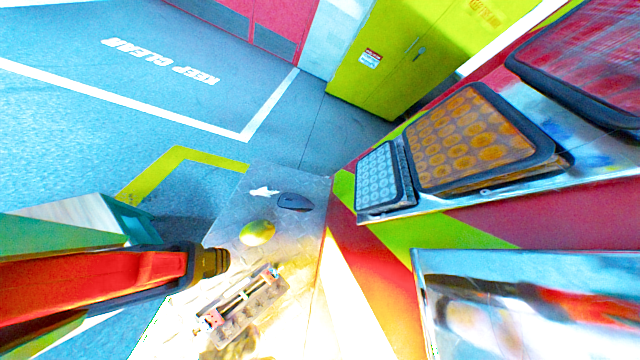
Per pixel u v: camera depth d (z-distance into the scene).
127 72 1.107
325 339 0.287
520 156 0.136
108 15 1.318
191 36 1.616
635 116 0.097
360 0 1.583
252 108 1.412
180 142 0.994
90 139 0.816
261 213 0.437
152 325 0.268
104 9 1.336
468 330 0.120
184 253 0.091
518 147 0.139
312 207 0.485
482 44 1.474
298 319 0.348
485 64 0.243
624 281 0.081
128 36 1.284
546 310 0.097
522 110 0.165
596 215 0.113
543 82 0.142
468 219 0.178
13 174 0.650
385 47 1.569
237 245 0.376
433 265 0.159
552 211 0.131
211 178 0.953
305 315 0.356
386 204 0.249
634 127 0.096
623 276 0.082
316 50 2.004
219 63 1.564
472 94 0.201
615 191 0.111
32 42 0.959
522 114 0.164
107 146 0.830
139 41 1.302
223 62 1.598
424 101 2.464
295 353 0.318
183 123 1.070
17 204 0.613
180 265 0.087
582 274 0.092
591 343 0.082
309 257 0.425
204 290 0.314
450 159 0.189
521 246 0.137
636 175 0.102
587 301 0.087
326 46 1.955
